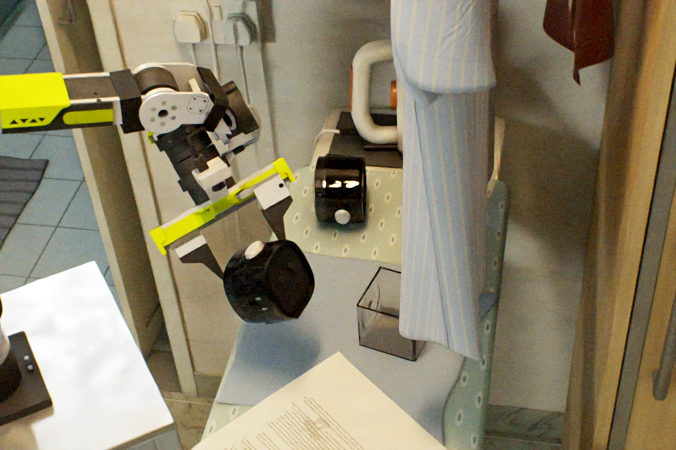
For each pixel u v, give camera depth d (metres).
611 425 1.377
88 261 2.870
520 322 2.138
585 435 1.554
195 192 1.301
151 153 2.025
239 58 1.839
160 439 1.416
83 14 2.060
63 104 1.191
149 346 2.578
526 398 2.290
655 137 1.060
